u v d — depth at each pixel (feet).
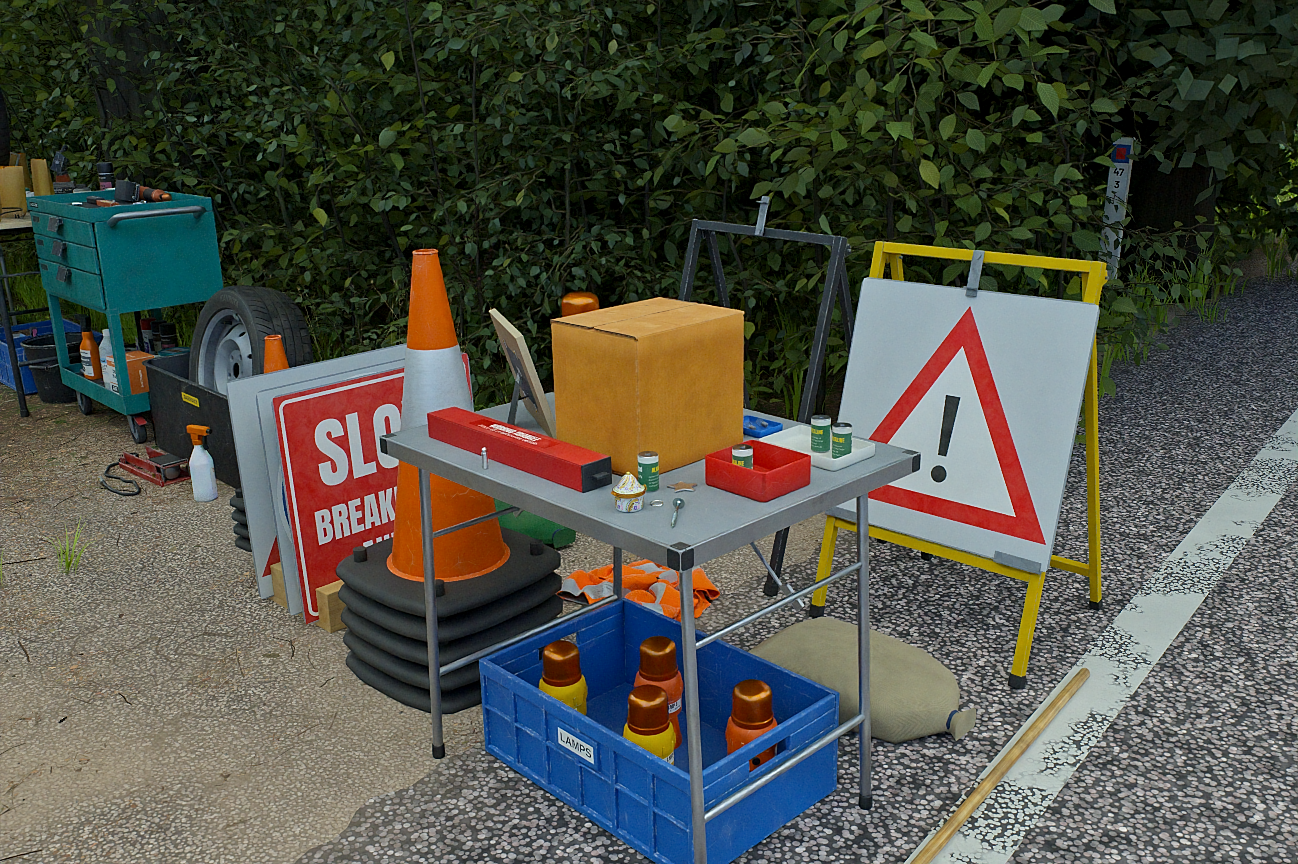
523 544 9.083
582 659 8.242
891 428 9.191
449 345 8.288
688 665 5.785
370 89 15.114
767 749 7.036
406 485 8.454
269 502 10.016
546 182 15.759
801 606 6.306
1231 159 14.929
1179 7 17.477
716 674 7.853
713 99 16.310
